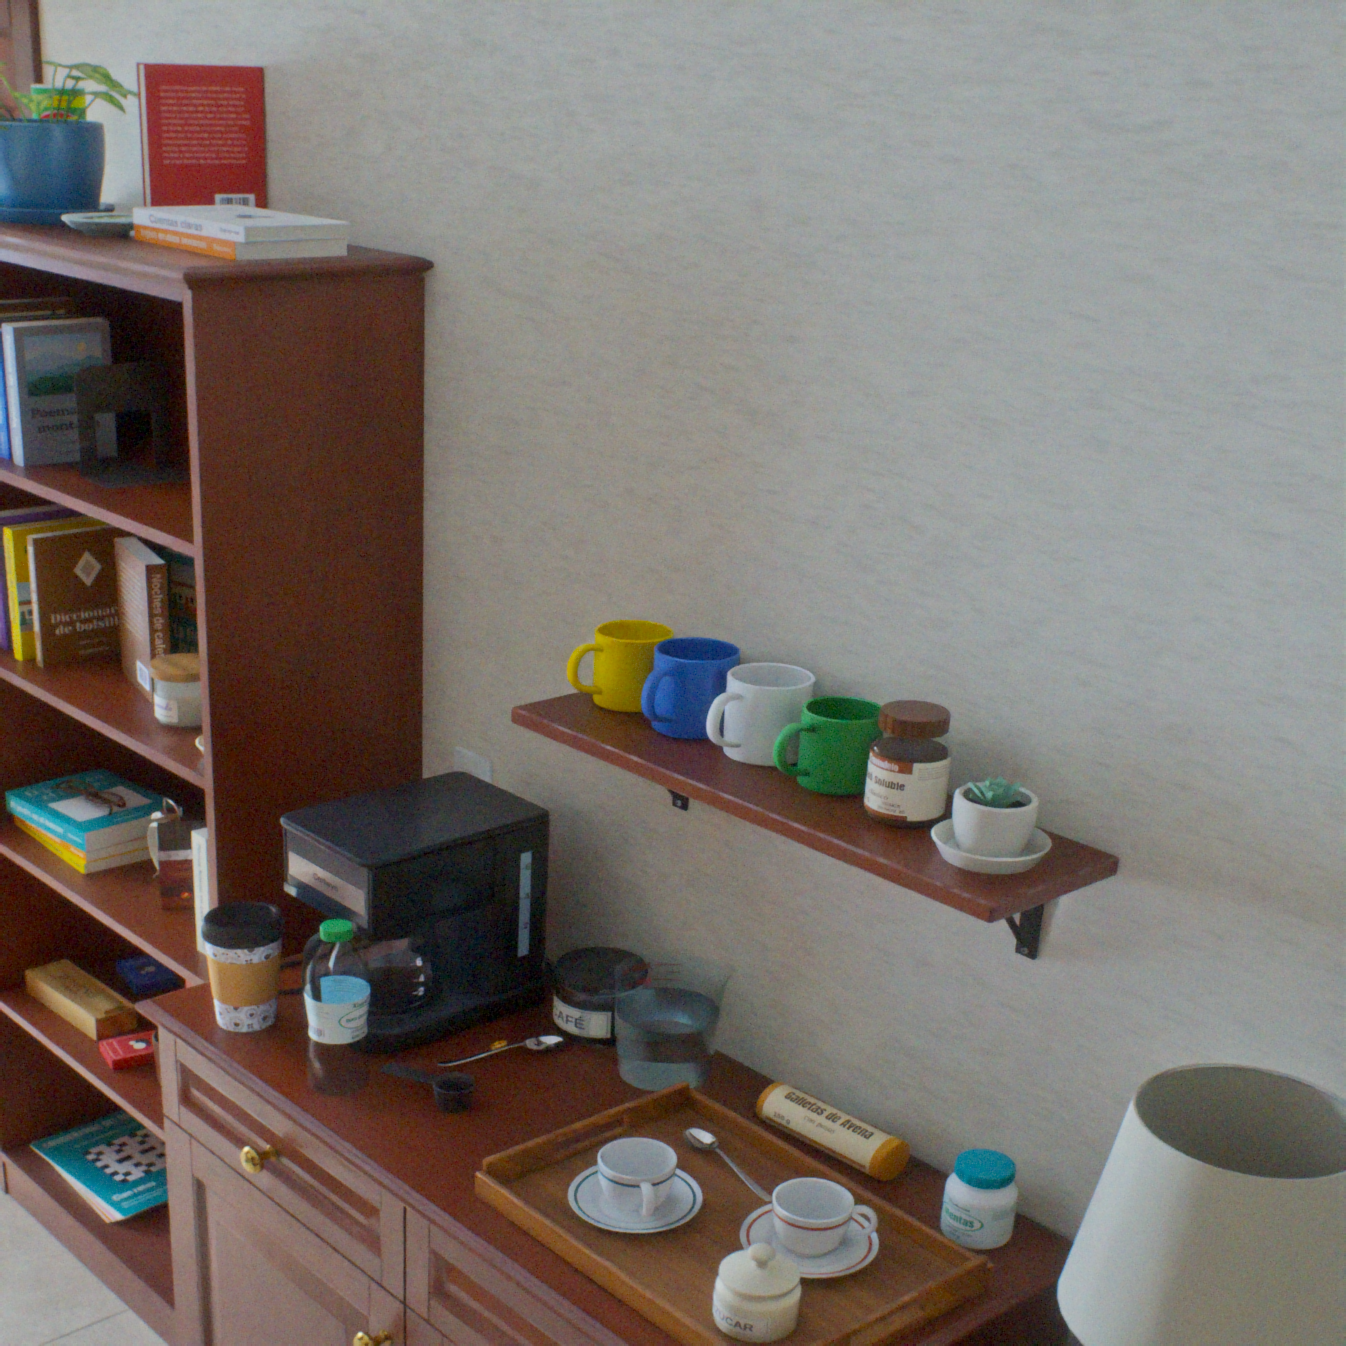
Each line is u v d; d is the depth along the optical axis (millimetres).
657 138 1897
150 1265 2840
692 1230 1819
